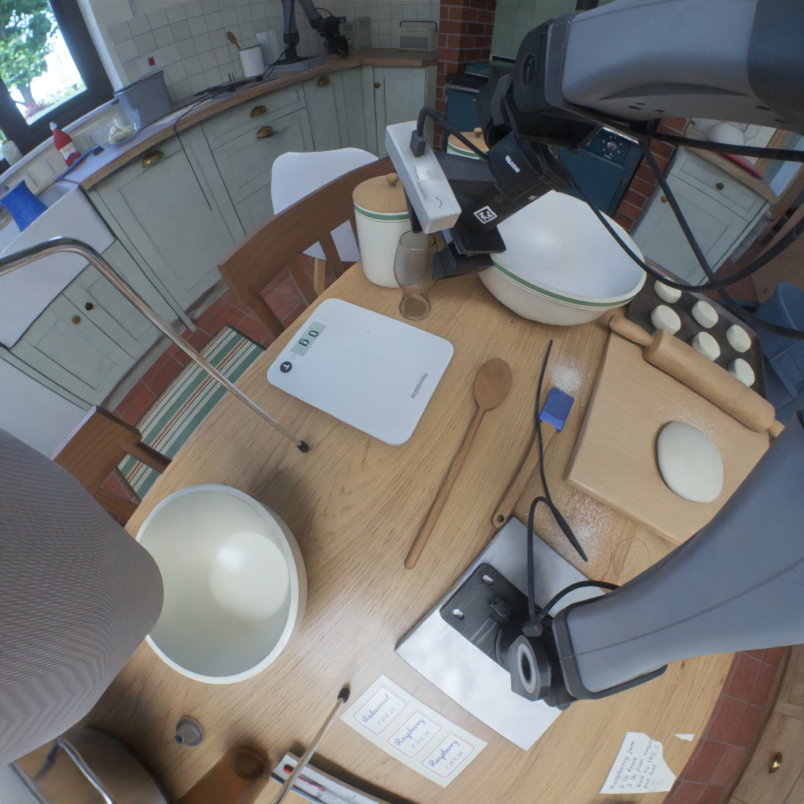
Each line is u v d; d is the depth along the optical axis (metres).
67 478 0.092
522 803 0.184
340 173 0.624
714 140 0.816
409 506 0.354
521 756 0.216
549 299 0.341
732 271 1.767
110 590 0.083
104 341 1.023
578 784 0.188
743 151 0.068
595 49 0.075
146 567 0.129
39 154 0.649
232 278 0.402
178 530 0.273
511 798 0.189
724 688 0.641
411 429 0.377
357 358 0.422
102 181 0.701
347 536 0.339
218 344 1.398
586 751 0.209
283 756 0.218
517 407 0.407
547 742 0.222
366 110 1.501
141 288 1.074
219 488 0.260
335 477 0.370
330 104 1.309
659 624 0.080
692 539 0.084
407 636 0.279
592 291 0.455
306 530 0.341
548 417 0.388
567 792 0.184
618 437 0.366
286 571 0.310
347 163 0.599
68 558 0.068
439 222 0.202
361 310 0.460
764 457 0.053
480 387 0.411
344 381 0.407
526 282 0.339
